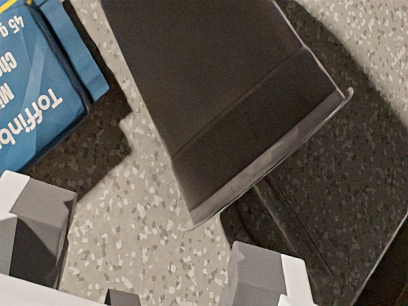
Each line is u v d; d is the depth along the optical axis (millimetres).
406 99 439
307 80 305
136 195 355
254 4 309
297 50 313
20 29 326
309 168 402
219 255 371
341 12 425
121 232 349
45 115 327
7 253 128
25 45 327
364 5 433
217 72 299
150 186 359
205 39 300
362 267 409
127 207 352
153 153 362
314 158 404
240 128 295
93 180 346
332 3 423
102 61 356
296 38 319
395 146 431
